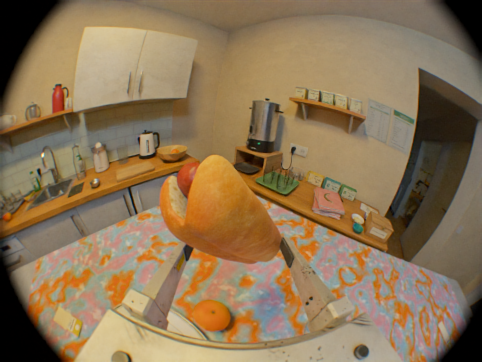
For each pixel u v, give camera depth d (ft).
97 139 2.103
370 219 1.803
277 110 3.165
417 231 3.028
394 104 1.705
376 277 0.822
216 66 4.413
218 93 5.114
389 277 0.747
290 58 3.012
